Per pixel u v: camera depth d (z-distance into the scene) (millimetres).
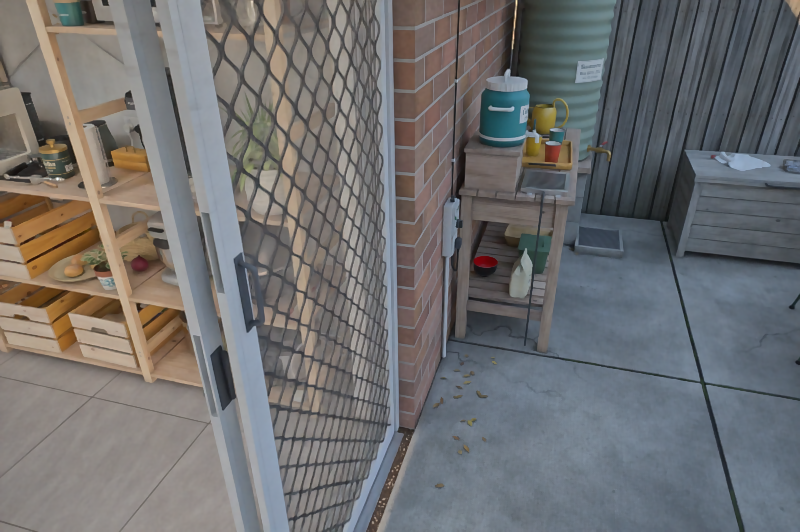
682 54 3608
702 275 3410
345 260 1499
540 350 2764
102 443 2285
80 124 2036
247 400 1076
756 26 3430
